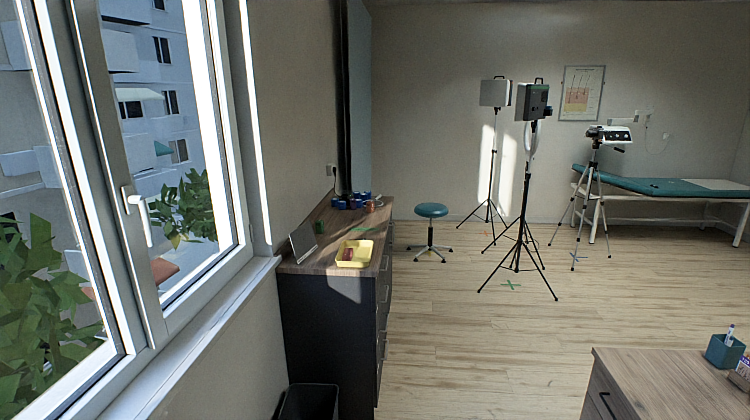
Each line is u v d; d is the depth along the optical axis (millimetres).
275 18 1569
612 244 3992
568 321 2671
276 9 1576
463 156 4521
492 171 4539
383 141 4572
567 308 2832
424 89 4319
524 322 2674
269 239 1589
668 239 4093
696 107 4032
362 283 1613
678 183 3975
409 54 4213
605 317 2704
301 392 1763
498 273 3407
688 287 3078
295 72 1854
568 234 4295
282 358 1756
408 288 3175
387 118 4476
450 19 4046
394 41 4185
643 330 2540
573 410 1912
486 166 4528
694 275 3276
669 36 3840
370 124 4116
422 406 1969
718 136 4101
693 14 3744
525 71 4130
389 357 2347
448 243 4100
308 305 1683
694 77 3937
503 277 3332
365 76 3567
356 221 2194
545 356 2321
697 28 3781
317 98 2283
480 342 2471
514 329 2598
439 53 4173
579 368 2209
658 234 4242
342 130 3089
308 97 2091
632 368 1198
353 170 3078
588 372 2174
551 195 4551
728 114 4013
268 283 1570
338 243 1878
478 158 4508
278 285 1666
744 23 3707
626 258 3651
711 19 3737
